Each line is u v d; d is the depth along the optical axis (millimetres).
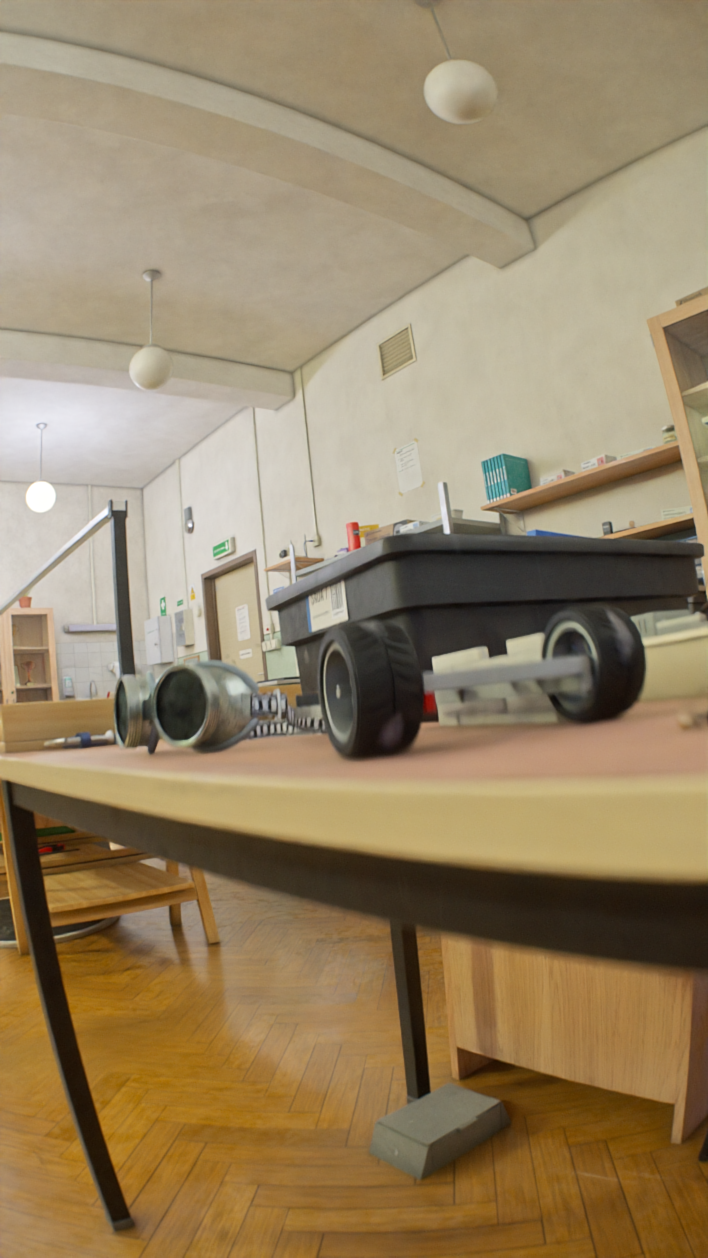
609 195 3192
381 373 4680
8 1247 629
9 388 4918
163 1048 1397
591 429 3450
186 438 6595
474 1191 799
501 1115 968
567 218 3427
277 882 320
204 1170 905
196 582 6815
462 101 1851
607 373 3345
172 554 7237
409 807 199
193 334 4671
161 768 352
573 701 344
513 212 3562
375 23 2124
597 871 151
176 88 2252
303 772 264
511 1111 1019
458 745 310
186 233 3500
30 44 1853
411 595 585
